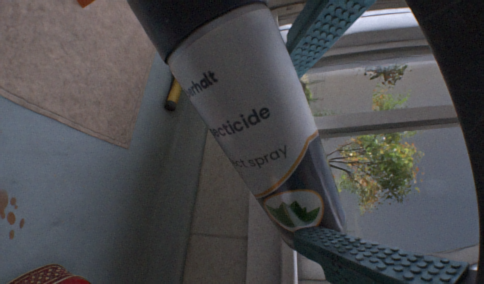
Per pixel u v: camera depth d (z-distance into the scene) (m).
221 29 0.057
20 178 0.149
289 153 0.080
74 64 0.215
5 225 0.121
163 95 0.408
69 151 0.209
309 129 0.084
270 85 0.068
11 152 0.141
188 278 0.294
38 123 0.173
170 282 0.281
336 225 0.110
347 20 0.070
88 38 0.234
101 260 0.230
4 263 0.104
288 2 0.662
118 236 0.265
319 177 0.092
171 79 0.441
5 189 0.130
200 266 0.300
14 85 0.142
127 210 0.289
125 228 0.280
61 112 0.199
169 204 0.357
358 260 0.053
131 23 0.316
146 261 0.307
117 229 0.266
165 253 0.309
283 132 0.075
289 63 0.075
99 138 0.251
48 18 0.172
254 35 0.061
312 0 0.068
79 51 0.222
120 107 0.291
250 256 0.277
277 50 0.068
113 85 0.279
